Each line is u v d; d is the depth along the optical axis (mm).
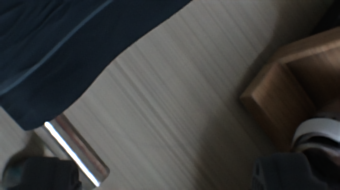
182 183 628
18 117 468
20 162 544
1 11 462
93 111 593
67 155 477
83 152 479
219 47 678
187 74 652
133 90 618
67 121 479
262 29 711
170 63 644
